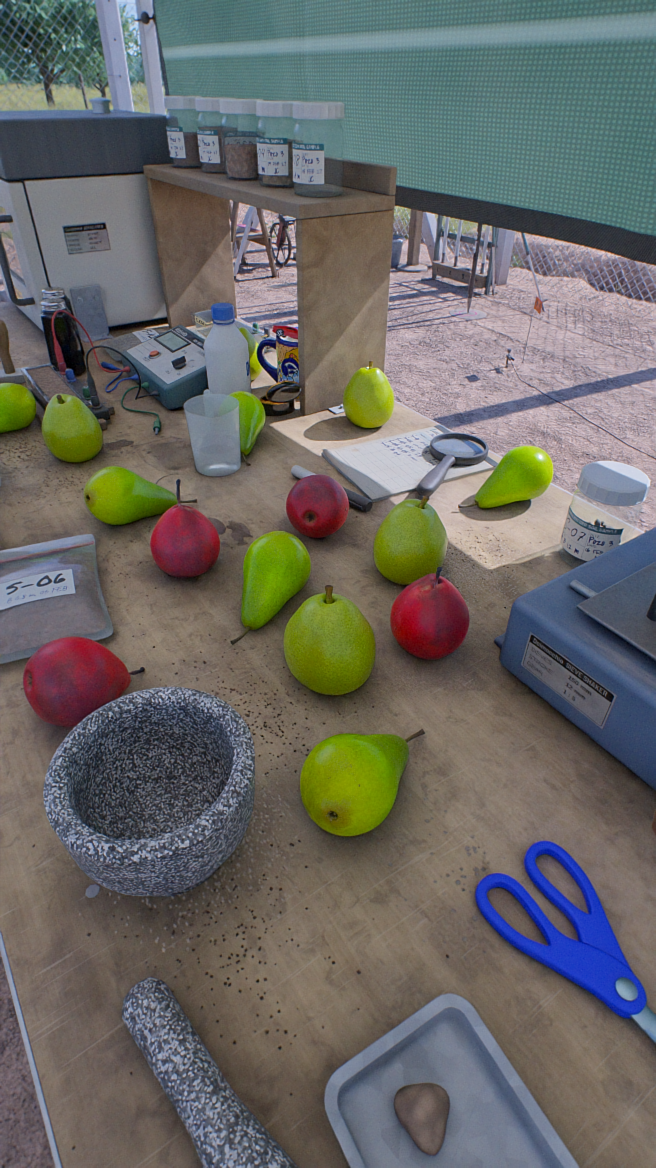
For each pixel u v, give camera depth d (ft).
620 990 1.211
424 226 17.259
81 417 2.821
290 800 1.576
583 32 2.299
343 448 3.041
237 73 4.130
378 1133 1.075
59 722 1.645
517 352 12.047
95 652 1.679
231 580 2.266
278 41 3.651
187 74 4.674
